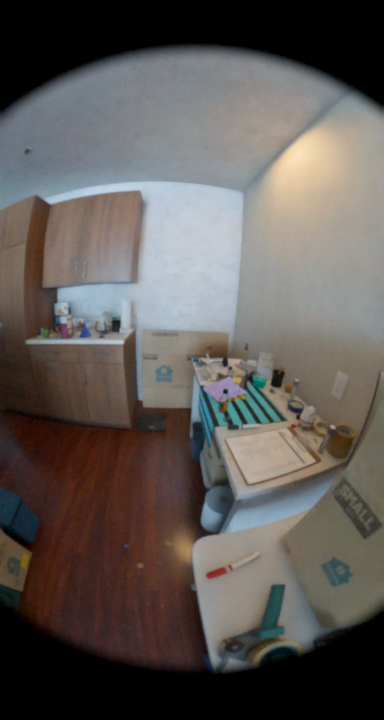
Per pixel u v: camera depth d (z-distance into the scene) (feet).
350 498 0.581
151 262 5.930
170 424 6.294
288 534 0.944
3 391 4.565
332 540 0.558
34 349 4.360
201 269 6.226
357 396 1.919
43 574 1.021
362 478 0.553
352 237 1.722
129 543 2.367
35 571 0.983
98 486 3.549
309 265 2.828
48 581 0.934
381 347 1.557
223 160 3.490
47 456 3.922
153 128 2.108
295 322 3.432
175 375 7.025
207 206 5.433
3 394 4.598
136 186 4.814
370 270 1.574
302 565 0.656
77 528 2.347
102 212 4.195
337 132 0.868
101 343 4.547
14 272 3.499
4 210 2.604
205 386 3.343
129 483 3.840
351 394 2.032
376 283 1.524
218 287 6.507
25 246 3.328
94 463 4.201
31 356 4.405
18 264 3.454
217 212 5.550
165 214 5.385
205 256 6.084
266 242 4.297
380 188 0.894
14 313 3.894
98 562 1.784
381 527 0.321
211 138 2.538
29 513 1.901
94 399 5.118
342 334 2.238
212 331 7.012
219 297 6.631
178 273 6.180
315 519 0.760
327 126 0.934
